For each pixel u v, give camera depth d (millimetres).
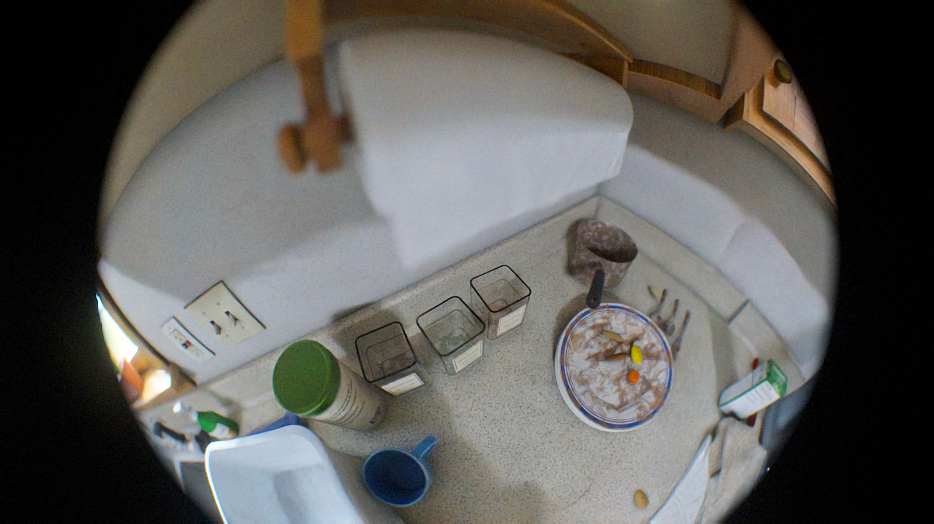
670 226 447
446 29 155
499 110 88
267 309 228
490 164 107
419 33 63
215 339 166
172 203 73
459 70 70
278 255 210
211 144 92
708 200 311
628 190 534
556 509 140
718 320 311
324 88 81
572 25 92
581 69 114
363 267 303
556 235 560
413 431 265
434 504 165
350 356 355
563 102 106
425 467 177
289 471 151
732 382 169
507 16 96
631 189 524
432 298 402
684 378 247
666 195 427
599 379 289
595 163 171
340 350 333
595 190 618
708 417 151
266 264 203
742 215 222
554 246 580
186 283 115
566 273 513
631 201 540
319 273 262
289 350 196
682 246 414
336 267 275
